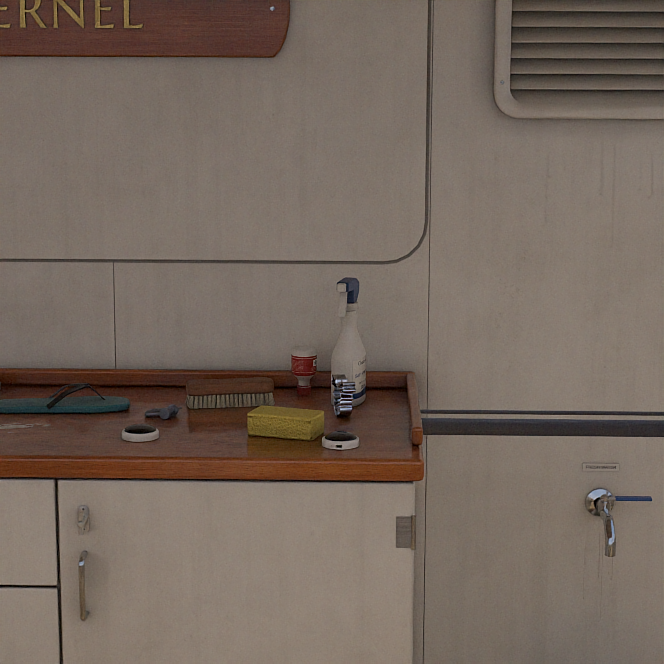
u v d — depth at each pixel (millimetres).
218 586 2838
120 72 3225
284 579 2833
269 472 2786
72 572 2839
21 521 2824
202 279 3304
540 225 3269
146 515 2817
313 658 2859
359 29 3199
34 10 3186
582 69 3177
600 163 3243
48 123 3246
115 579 2840
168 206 3272
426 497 3379
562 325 3306
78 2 3185
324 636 2851
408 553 2820
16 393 3264
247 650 2859
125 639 2860
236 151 3249
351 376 3143
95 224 3282
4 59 3225
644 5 3155
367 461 2781
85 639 2862
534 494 3372
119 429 2977
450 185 3258
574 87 3180
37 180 3268
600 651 3433
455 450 3359
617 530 3383
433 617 3427
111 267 3304
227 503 2810
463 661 3443
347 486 2800
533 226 3270
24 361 3344
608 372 3321
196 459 2787
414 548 2811
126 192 3269
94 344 3334
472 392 3335
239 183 3260
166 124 3242
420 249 3283
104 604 2849
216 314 3317
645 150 3237
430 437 3355
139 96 3233
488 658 3441
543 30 3178
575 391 3330
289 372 3315
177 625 2853
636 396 3329
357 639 2851
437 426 3349
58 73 3228
